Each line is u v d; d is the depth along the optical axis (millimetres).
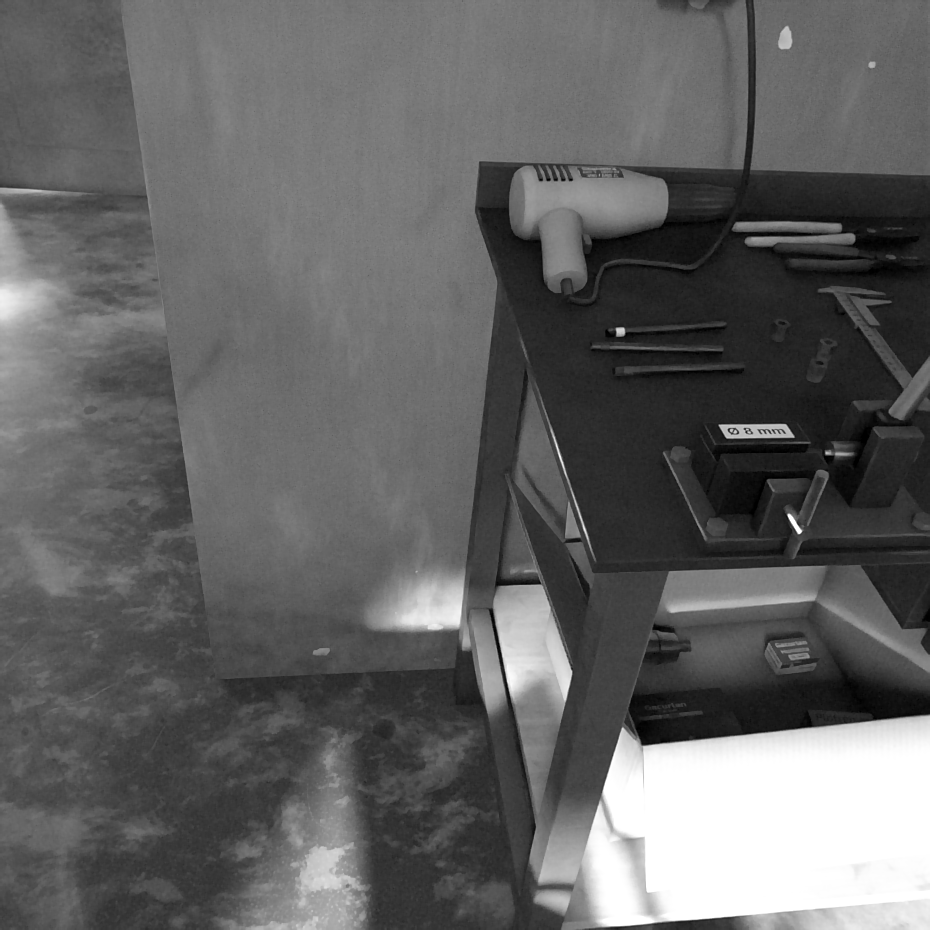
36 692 1499
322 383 1206
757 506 609
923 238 1083
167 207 1035
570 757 791
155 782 1388
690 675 1296
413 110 1002
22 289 2545
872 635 1248
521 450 1318
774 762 995
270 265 1094
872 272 995
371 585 1452
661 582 664
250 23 928
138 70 943
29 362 2261
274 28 934
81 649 1575
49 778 1379
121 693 1510
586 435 712
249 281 1104
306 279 1111
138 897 1250
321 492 1322
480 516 1280
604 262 964
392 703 1536
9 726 1445
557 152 1051
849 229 1061
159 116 974
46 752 1414
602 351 816
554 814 850
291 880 1284
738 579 1320
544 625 1356
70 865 1277
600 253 981
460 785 1423
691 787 978
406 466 1311
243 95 971
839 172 1109
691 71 1012
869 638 1255
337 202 1056
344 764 1437
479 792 1416
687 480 657
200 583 1718
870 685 1258
